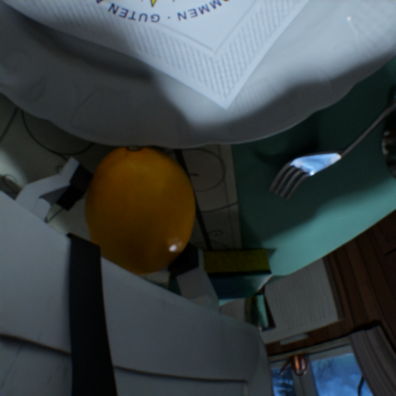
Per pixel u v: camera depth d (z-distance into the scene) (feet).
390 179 0.568
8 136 0.396
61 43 0.261
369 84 0.352
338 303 4.119
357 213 0.694
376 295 3.641
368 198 0.634
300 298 4.787
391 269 2.655
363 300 3.836
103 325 0.202
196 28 0.269
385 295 3.492
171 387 0.241
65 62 0.275
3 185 0.503
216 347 0.336
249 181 0.555
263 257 0.785
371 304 3.658
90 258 0.251
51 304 0.188
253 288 0.825
